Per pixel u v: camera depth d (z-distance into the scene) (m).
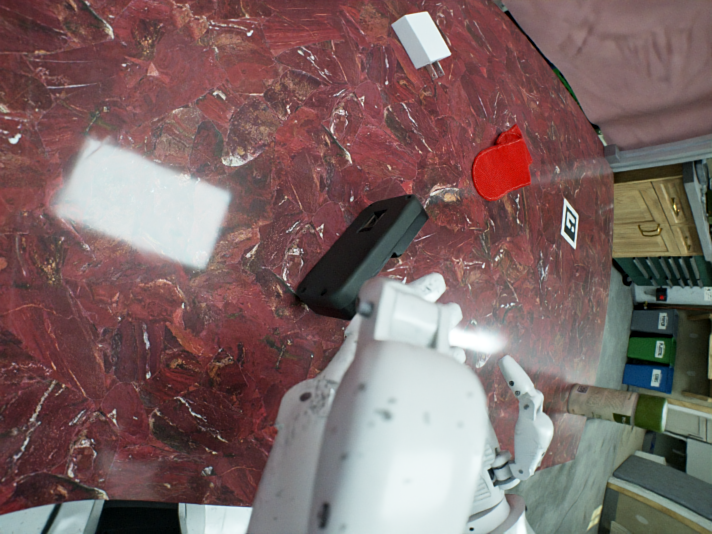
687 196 1.303
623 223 1.801
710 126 0.632
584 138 0.721
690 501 2.849
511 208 0.509
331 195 0.338
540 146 0.577
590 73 0.642
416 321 0.066
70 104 0.206
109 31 0.218
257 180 0.297
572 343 0.642
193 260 0.266
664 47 0.522
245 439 0.283
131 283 0.237
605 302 0.766
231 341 0.281
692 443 3.825
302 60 0.320
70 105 0.206
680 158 0.686
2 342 0.183
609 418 0.566
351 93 0.352
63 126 0.204
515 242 0.513
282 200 0.310
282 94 0.309
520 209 0.524
